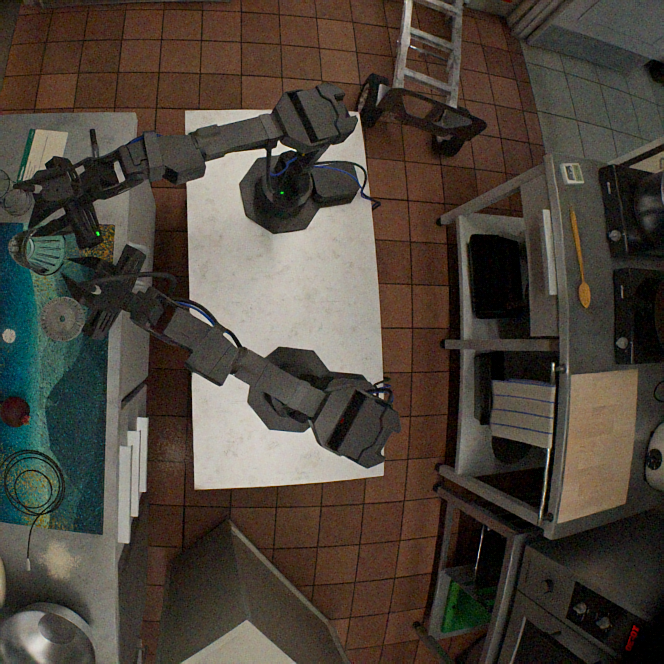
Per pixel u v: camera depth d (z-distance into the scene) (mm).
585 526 987
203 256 1101
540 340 1228
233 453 1037
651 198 968
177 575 1598
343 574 1757
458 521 1781
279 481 1027
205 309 654
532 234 1263
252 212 1106
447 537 1661
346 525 1790
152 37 2105
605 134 2054
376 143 2027
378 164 2012
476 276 1737
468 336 1704
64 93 2064
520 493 1792
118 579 1041
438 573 1649
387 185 1998
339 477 1027
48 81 2074
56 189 577
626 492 994
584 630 743
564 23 1852
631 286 1016
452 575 1559
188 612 1275
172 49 2095
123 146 628
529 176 1295
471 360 1690
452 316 1914
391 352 1894
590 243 1106
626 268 1035
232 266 1098
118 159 645
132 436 1204
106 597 930
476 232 1763
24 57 2096
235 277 1094
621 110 2082
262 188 1040
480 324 1710
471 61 2100
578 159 1143
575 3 1673
